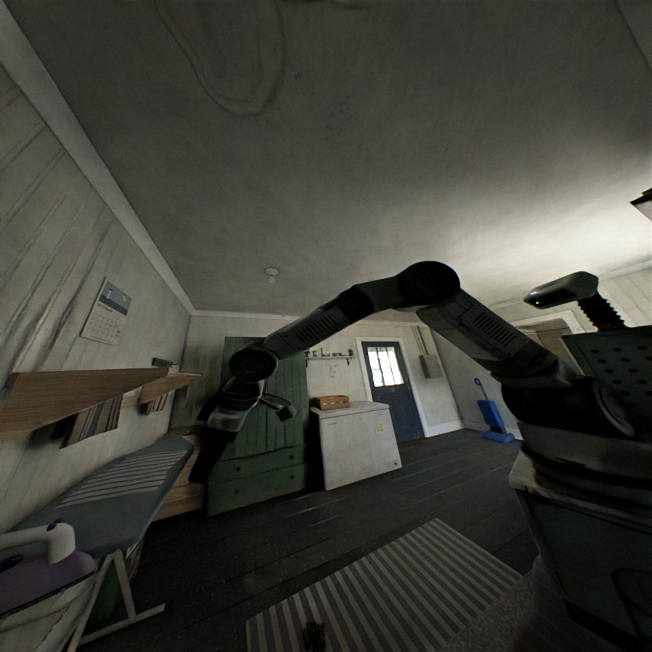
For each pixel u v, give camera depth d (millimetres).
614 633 222
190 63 552
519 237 1415
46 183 633
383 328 3622
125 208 979
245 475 1681
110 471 890
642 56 589
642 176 987
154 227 1128
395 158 834
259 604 920
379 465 1977
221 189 925
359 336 3338
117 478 821
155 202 972
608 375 359
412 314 3296
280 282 1885
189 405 2100
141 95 608
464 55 567
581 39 551
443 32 526
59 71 553
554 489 274
